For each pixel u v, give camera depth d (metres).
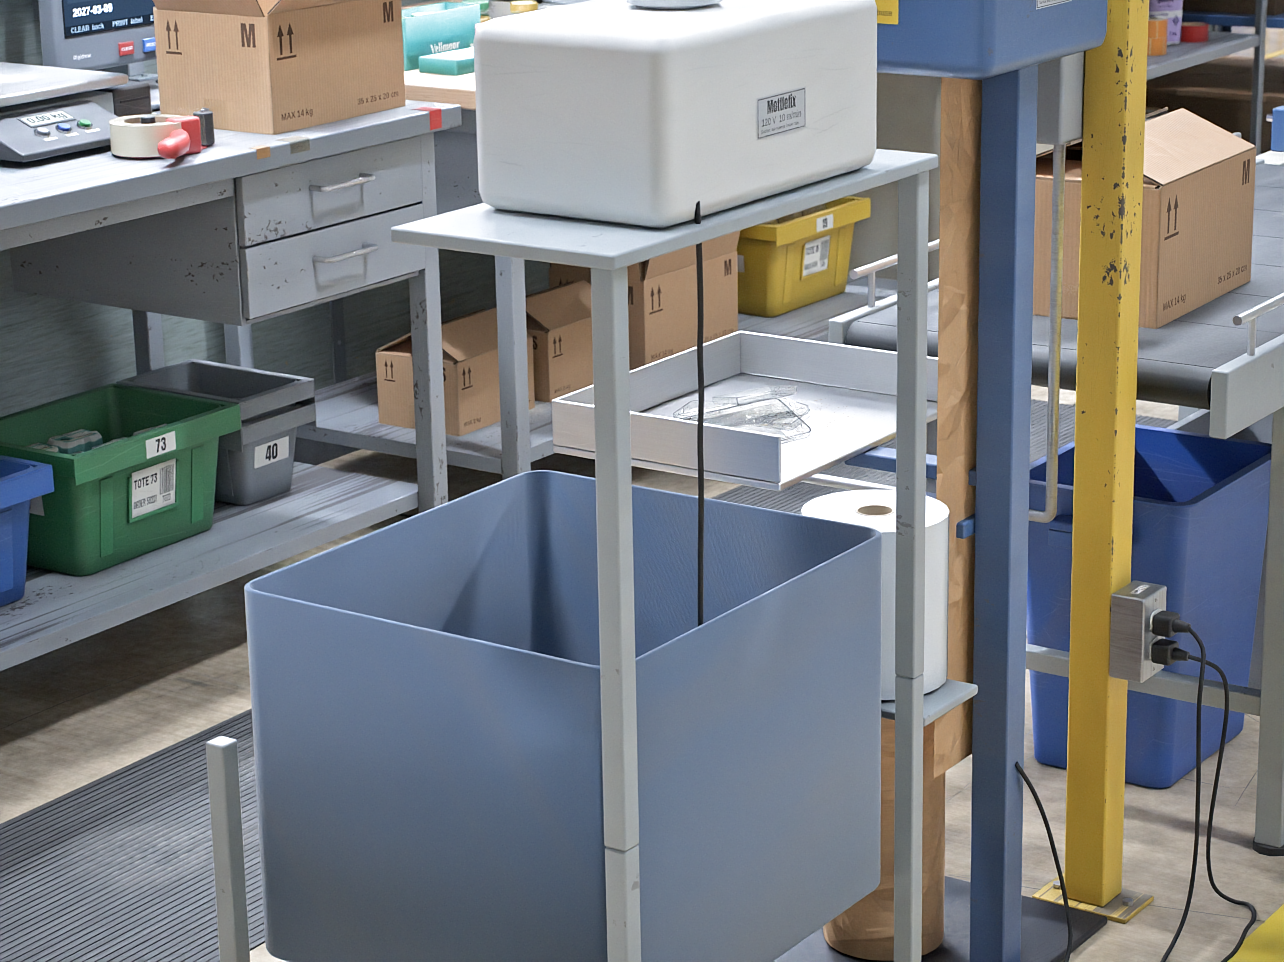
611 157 2.640
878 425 3.655
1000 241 3.378
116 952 3.778
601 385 2.593
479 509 3.300
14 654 4.367
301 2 4.659
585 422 3.554
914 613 3.133
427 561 3.232
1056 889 3.901
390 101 4.911
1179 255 3.915
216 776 3.015
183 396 4.950
